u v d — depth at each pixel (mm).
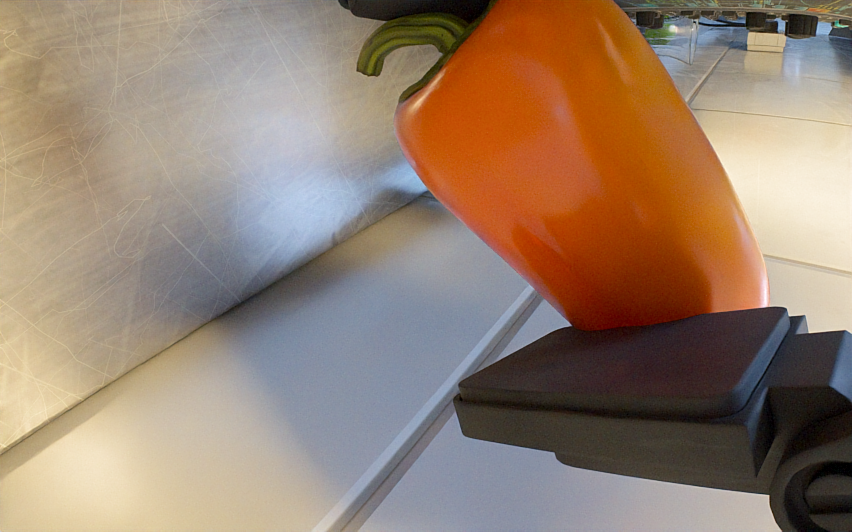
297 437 125
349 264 211
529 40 53
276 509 106
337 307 180
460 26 67
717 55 795
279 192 188
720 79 561
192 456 121
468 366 143
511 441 57
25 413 124
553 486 104
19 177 113
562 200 59
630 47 56
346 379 143
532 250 67
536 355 70
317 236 211
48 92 114
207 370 153
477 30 56
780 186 243
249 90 166
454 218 245
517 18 53
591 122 54
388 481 110
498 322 161
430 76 69
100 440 128
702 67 663
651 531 91
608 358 58
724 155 295
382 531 99
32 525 102
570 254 64
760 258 68
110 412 138
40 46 109
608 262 63
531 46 53
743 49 880
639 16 296
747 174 262
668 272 62
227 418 133
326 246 217
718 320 59
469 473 110
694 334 57
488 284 184
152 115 139
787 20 259
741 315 58
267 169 181
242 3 155
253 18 160
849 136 319
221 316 182
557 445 51
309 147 195
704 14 272
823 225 199
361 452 118
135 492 111
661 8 281
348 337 162
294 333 168
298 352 158
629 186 57
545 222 62
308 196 201
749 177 258
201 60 148
